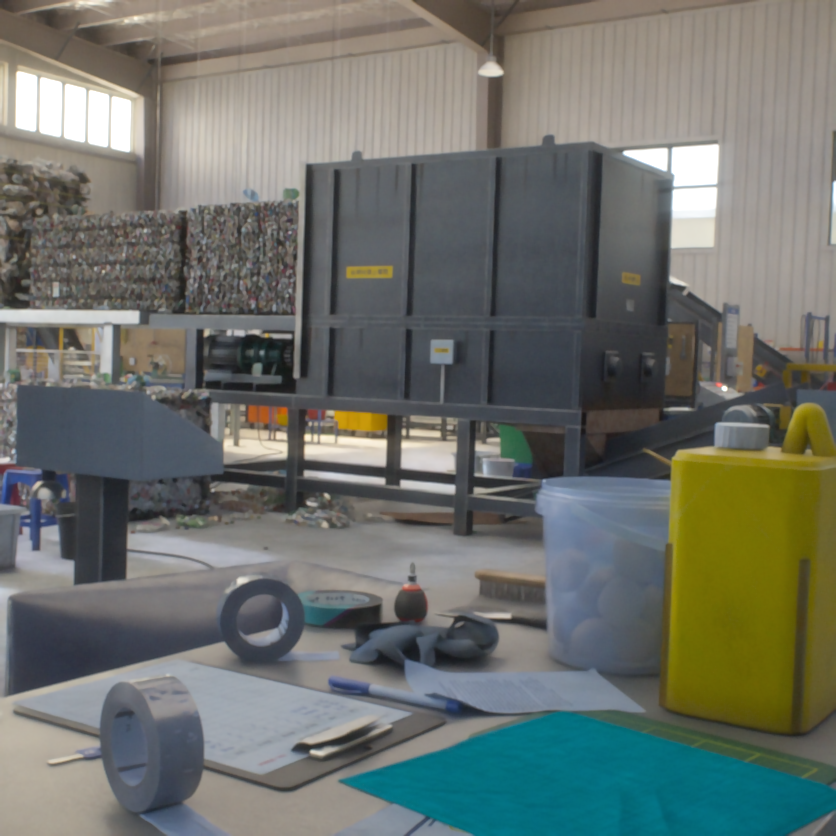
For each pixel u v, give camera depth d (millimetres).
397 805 879
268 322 9123
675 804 891
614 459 7938
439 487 11333
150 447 3143
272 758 962
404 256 8375
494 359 8041
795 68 21247
